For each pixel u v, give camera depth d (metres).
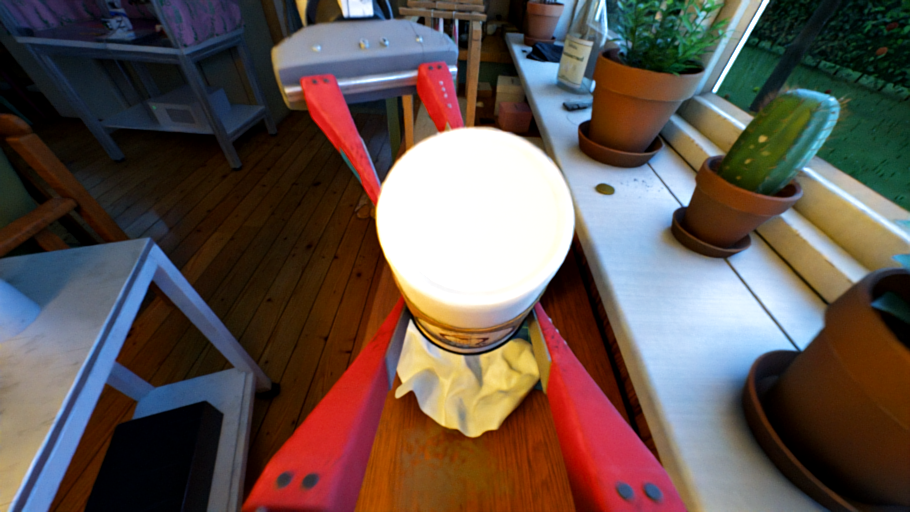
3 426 0.388
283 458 0.096
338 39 0.233
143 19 2.046
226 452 0.813
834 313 0.167
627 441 0.102
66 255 0.586
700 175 0.310
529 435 0.411
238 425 0.860
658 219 0.373
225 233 1.699
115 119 2.057
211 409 0.822
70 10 1.847
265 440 1.026
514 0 1.895
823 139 0.251
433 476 0.374
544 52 0.877
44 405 0.407
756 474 0.191
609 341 0.536
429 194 0.110
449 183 0.111
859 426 0.154
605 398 0.118
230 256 1.584
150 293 1.400
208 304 1.378
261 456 0.995
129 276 0.561
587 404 0.115
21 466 0.361
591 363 0.489
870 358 0.143
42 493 0.368
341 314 1.382
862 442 0.155
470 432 0.383
